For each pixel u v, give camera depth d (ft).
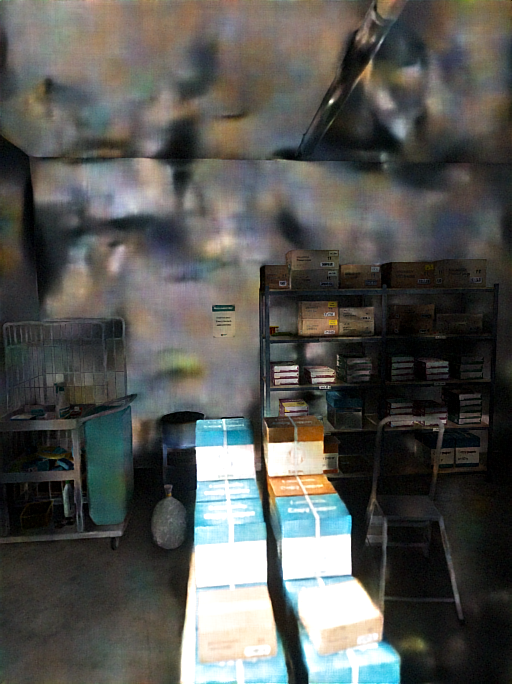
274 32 6.708
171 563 8.731
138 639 6.758
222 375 13.172
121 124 10.044
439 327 12.781
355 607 5.045
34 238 12.326
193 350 13.023
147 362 12.938
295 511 6.255
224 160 12.575
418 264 11.827
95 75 7.891
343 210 13.013
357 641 4.859
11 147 11.061
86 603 7.591
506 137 11.166
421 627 6.928
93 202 12.372
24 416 9.029
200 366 13.088
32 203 12.232
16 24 6.435
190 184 12.556
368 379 11.947
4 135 10.597
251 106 9.216
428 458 12.571
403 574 8.279
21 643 6.709
